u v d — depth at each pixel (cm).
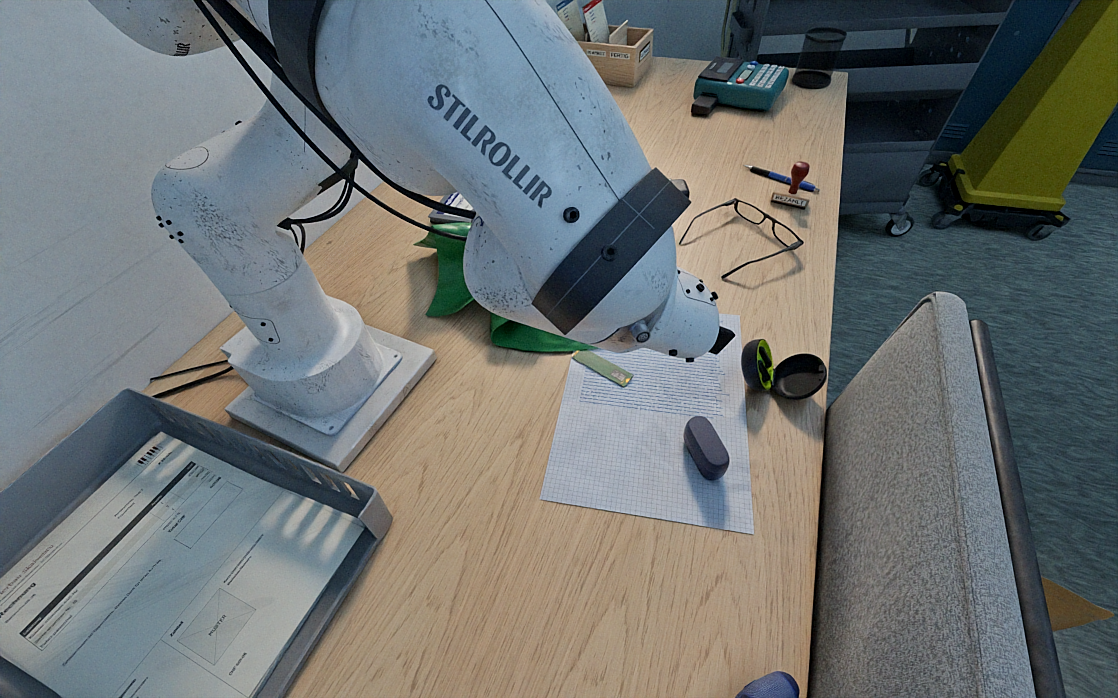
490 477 51.7
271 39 20.6
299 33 18.8
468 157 17.6
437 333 66.0
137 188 56.4
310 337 49.7
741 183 85.9
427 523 48.8
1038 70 163.0
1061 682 27.0
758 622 41.6
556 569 45.3
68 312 53.4
